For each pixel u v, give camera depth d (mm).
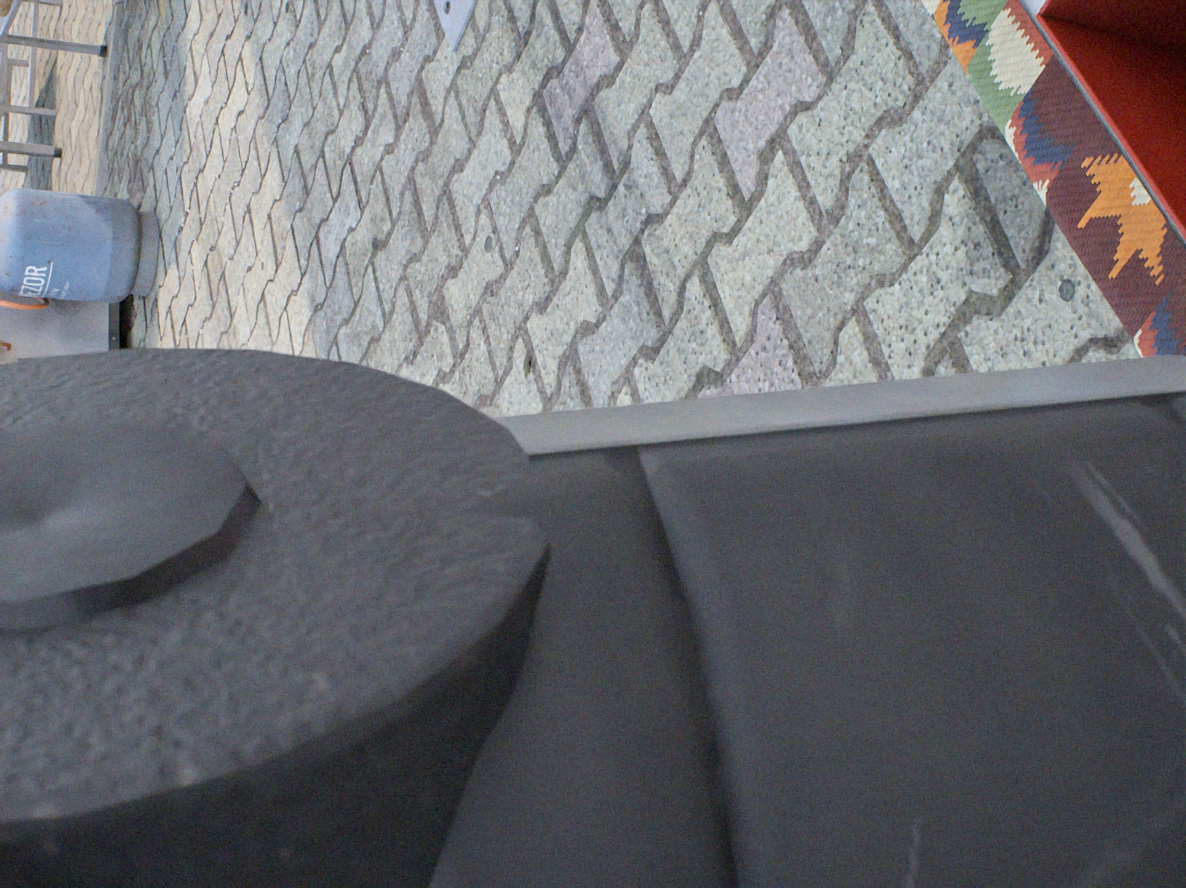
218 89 4518
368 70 3500
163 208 4966
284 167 3960
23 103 7447
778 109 2168
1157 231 587
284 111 3988
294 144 3908
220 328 4343
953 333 1850
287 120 3964
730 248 2250
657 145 2440
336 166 3633
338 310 3566
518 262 2814
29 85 6650
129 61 5545
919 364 1894
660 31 2445
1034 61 647
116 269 4906
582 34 2667
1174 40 508
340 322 3554
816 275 2076
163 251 4946
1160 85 489
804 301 2095
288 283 3872
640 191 2471
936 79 1893
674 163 2391
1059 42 479
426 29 3236
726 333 2252
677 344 2354
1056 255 1709
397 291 3282
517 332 2805
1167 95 486
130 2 5593
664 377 2380
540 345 2724
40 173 6901
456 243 3043
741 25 2260
